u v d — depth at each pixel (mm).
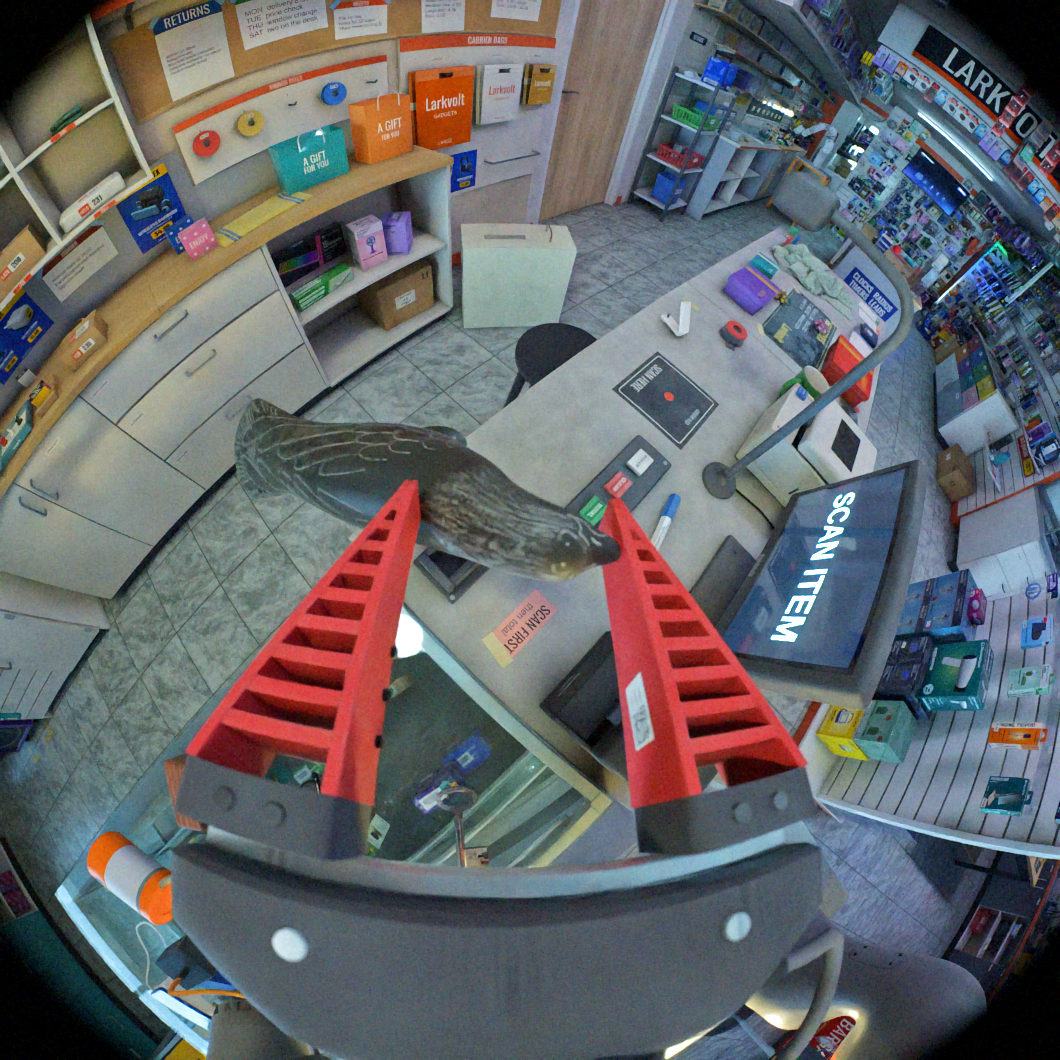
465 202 1622
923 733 911
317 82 618
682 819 56
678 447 643
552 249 1415
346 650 81
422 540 140
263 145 703
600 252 2216
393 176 912
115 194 375
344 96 709
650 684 82
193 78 329
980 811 414
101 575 969
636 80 1428
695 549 586
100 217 445
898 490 309
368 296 1509
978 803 471
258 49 383
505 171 1570
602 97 1471
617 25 950
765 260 878
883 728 967
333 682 75
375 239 1174
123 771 908
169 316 709
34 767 693
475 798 404
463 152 1303
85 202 314
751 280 794
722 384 714
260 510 1406
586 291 2043
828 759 1249
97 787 825
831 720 1257
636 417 651
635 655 93
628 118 1752
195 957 118
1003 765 470
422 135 1052
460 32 701
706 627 89
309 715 70
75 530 771
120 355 640
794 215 271
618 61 1225
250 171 756
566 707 395
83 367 566
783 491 610
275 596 1311
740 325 753
